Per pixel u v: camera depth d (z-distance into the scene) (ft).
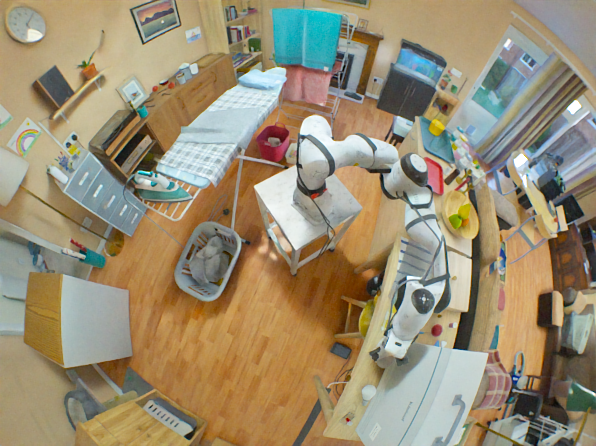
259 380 3.838
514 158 4.209
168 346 3.967
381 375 2.009
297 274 4.933
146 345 3.877
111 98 3.270
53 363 1.720
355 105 7.862
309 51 3.416
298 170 2.371
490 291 2.195
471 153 7.417
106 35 1.837
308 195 2.618
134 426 1.627
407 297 1.420
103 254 4.775
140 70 3.647
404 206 3.560
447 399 0.963
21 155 1.279
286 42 3.317
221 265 4.340
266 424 3.304
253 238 5.258
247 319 4.446
